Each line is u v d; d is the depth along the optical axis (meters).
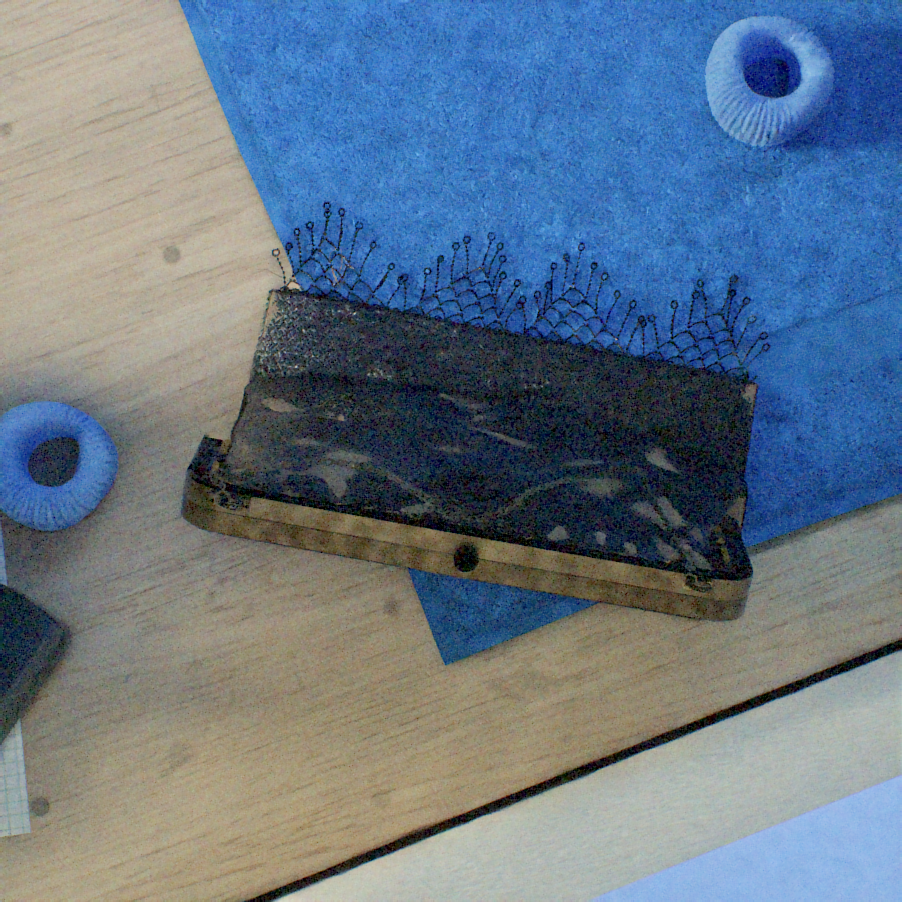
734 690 0.753
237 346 0.772
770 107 0.757
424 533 0.609
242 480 0.621
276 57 0.784
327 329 0.763
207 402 0.768
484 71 0.784
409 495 0.622
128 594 0.758
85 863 0.743
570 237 0.774
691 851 0.364
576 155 0.779
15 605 0.738
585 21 0.787
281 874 0.743
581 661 0.754
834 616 0.757
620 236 0.774
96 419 0.767
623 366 0.762
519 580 0.613
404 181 0.777
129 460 0.765
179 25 0.790
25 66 0.788
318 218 0.775
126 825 0.745
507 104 0.782
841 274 0.772
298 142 0.779
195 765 0.748
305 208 0.775
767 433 0.763
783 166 0.778
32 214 0.779
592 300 0.770
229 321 0.773
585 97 0.782
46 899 0.741
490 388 0.759
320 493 0.622
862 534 0.762
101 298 0.774
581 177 0.778
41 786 0.747
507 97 0.782
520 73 0.784
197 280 0.775
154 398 0.769
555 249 0.773
